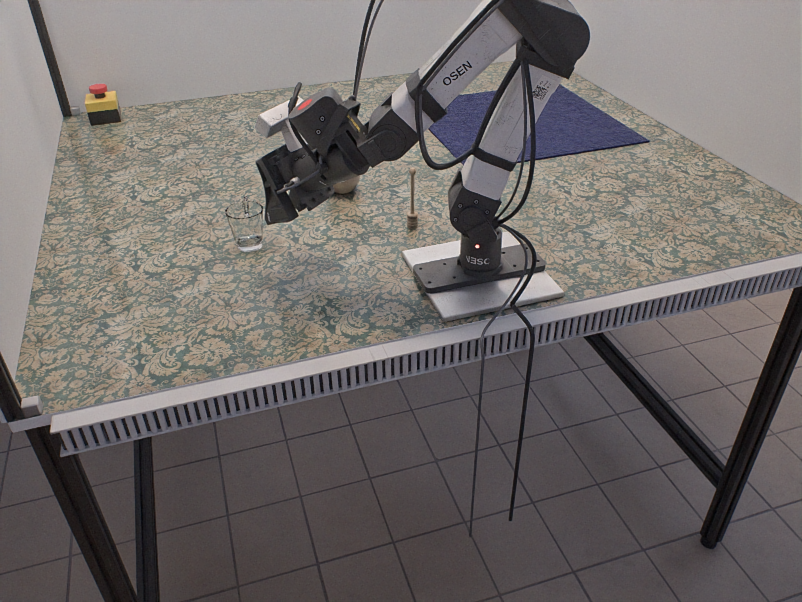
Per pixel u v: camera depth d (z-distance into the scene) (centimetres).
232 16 169.0
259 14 170.6
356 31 180.2
